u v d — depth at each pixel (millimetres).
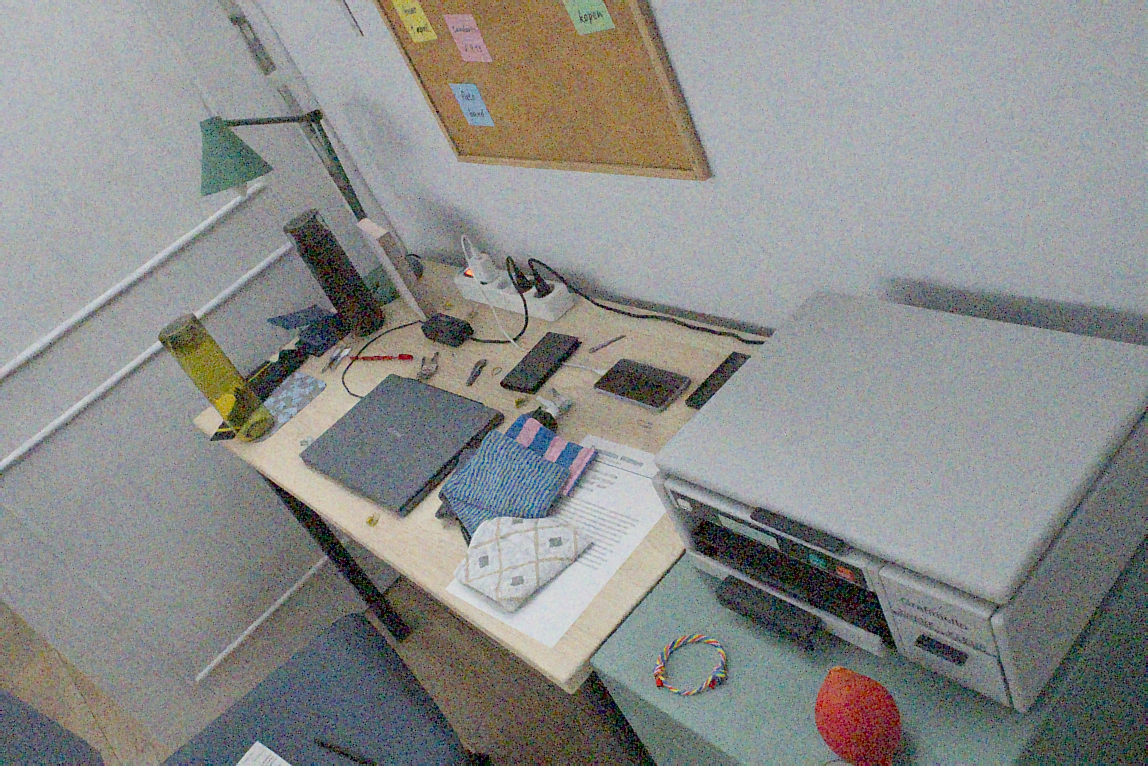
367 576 2260
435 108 1690
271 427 1820
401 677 1586
